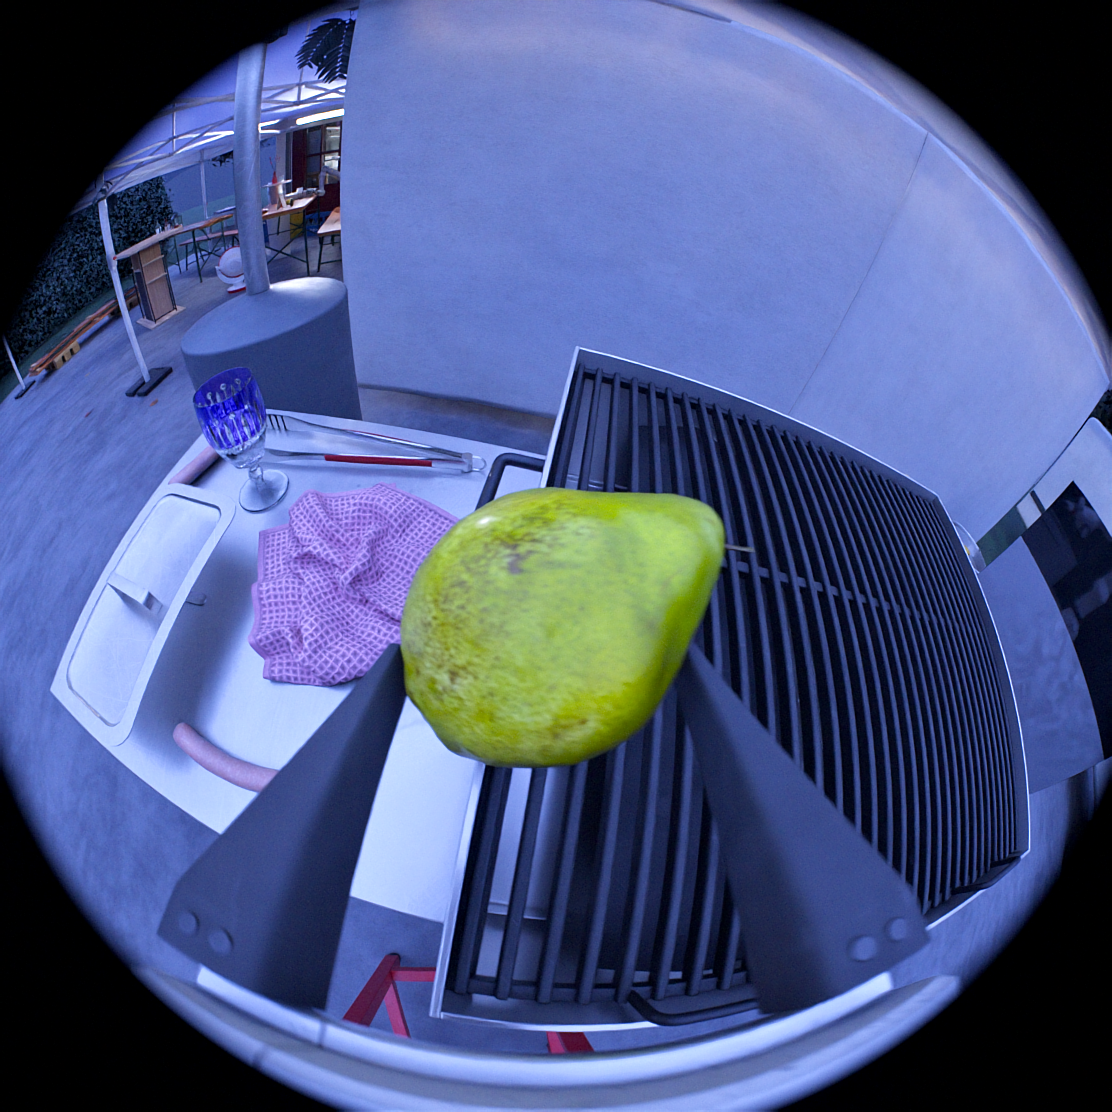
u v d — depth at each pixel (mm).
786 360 1252
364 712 79
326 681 339
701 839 148
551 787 302
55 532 901
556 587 77
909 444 1356
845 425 1394
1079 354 529
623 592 80
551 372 1487
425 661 83
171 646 321
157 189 2791
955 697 212
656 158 782
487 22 399
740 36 343
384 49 439
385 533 461
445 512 502
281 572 408
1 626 532
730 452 306
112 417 1385
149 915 377
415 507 492
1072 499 413
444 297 1260
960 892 105
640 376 351
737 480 286
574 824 140
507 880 249
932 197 531
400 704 100
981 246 555
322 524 428
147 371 1535
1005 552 657
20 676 515
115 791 559
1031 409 908
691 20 335
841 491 320
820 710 197
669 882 131
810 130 551
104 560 951
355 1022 268
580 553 80
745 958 110
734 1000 87
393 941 630
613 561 82
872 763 169
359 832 65
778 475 306
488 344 1416
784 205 800
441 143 779
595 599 78
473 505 521
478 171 872
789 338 1178
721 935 118
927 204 563
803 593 245
